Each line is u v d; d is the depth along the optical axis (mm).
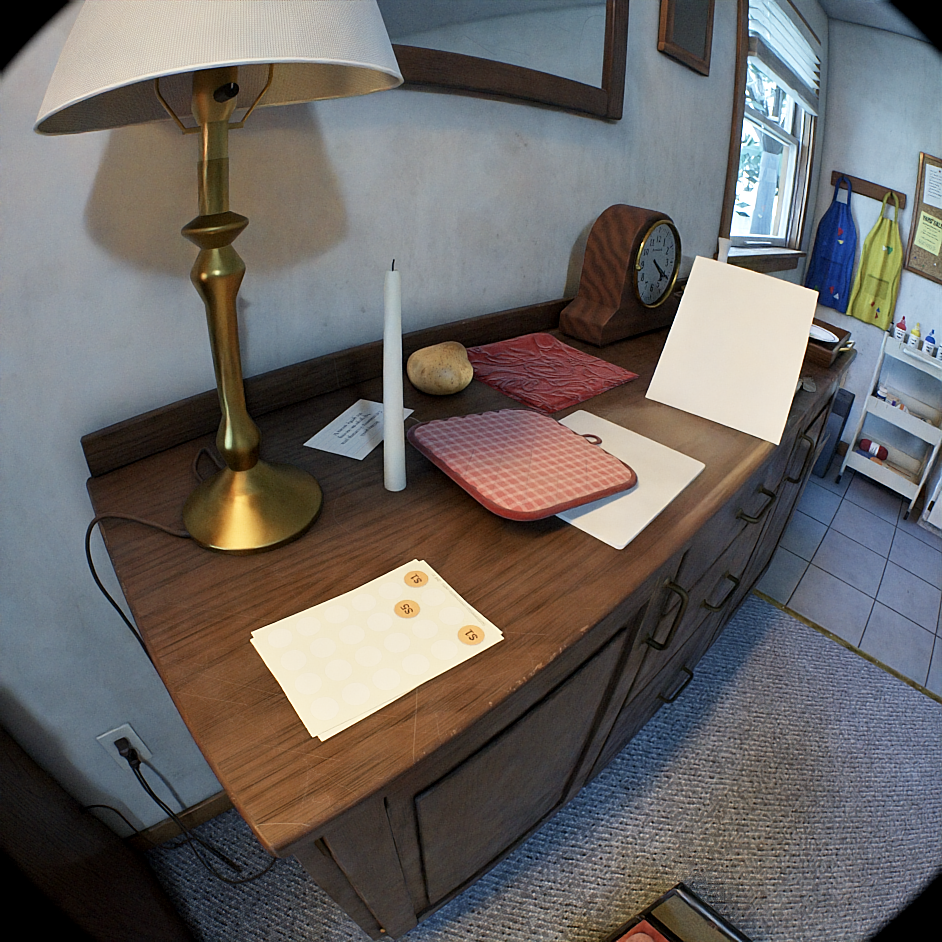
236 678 331
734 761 1101
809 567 1725
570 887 853
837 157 1909
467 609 406
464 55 606
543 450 567
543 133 802
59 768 598
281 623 378
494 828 616
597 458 569
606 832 966
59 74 184
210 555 433
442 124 669
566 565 455
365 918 531
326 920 752
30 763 515
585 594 427
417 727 317
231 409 427
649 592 549
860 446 2268
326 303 685
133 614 368
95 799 670
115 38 172
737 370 706
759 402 683
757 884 802
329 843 316
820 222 2111
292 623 379
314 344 700
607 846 935
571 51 732
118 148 402
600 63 787
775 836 902
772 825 929
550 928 770
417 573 435
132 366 528
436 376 684
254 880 800
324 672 345
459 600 413
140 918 495
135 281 489
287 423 635
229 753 281
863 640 1409
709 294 746
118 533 441
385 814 350
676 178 1137
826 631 1453
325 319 695
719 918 610
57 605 545
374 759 293
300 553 447
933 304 1830
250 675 336
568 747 647
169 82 350
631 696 763
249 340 628
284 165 551
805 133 1755
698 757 1122
